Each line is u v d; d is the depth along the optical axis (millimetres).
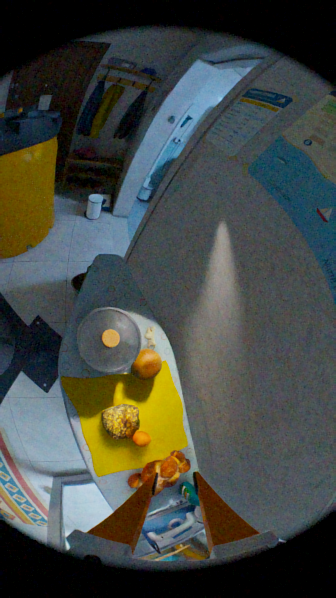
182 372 512
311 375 162
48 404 759
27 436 531
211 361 393
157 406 393
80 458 649
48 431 651
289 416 177
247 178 256
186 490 235
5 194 492
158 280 659
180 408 420
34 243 1099
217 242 369
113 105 699
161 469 258
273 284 246
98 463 236
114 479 222
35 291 1027
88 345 307
